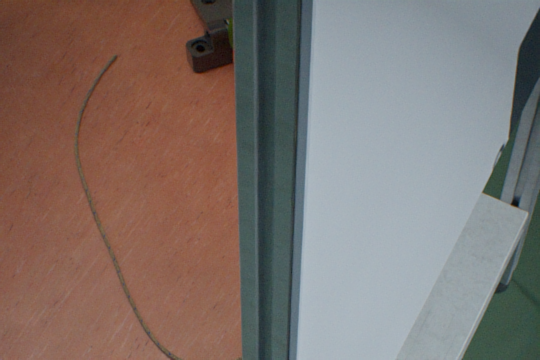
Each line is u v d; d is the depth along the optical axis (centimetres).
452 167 94.8
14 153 120.3
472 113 93.3
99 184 118.3
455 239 113.5
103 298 112.4
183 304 112.0
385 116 66.5
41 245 115.2
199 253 114.5
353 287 78.0
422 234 94.5
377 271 83.4
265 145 57.8
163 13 128.6
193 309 111.8
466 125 92.9
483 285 190.2
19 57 126.1
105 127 121.5
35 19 128.6
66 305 112.2
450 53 76.0
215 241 115.1
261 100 54.7
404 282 96.0
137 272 113.7
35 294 112.8
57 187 118.3
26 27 128.1
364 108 61.5
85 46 126.6
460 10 73.5
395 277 91.1
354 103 59.3
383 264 84.4
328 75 53.2
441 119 82.3
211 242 115.0
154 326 111.0
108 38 127.1
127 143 120.6
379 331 94.6
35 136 121.2
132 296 112.5
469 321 187.3
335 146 59.4
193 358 109.5
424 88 73.0
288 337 70.2
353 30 53.9
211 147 120.1
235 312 111.6
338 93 55.9
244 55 52.1
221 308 111.8
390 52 61.7
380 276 85.2
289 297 66.7
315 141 55.7
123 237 115.5
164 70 124.8
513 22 94.2
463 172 101.2
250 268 66.1
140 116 122.1
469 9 75.9
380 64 60.8
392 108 67.3
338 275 72.3
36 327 111.2
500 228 195.0
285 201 59.5
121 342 110.3
